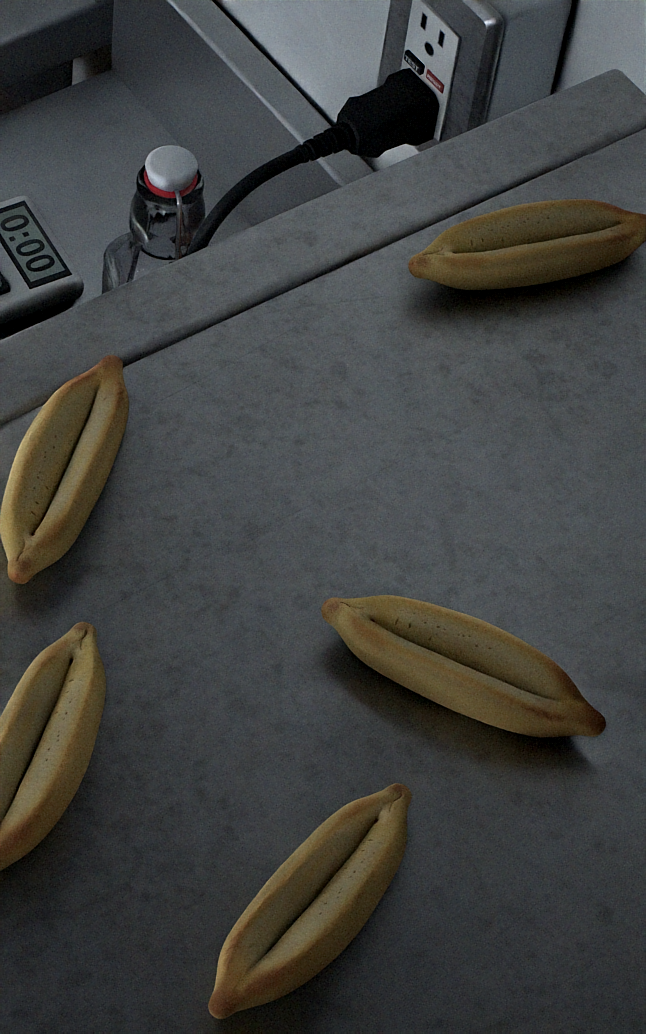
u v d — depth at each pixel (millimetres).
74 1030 672
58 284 1327
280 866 682
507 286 801
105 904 691
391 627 724
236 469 769
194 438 775
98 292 1347
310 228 821
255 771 714
